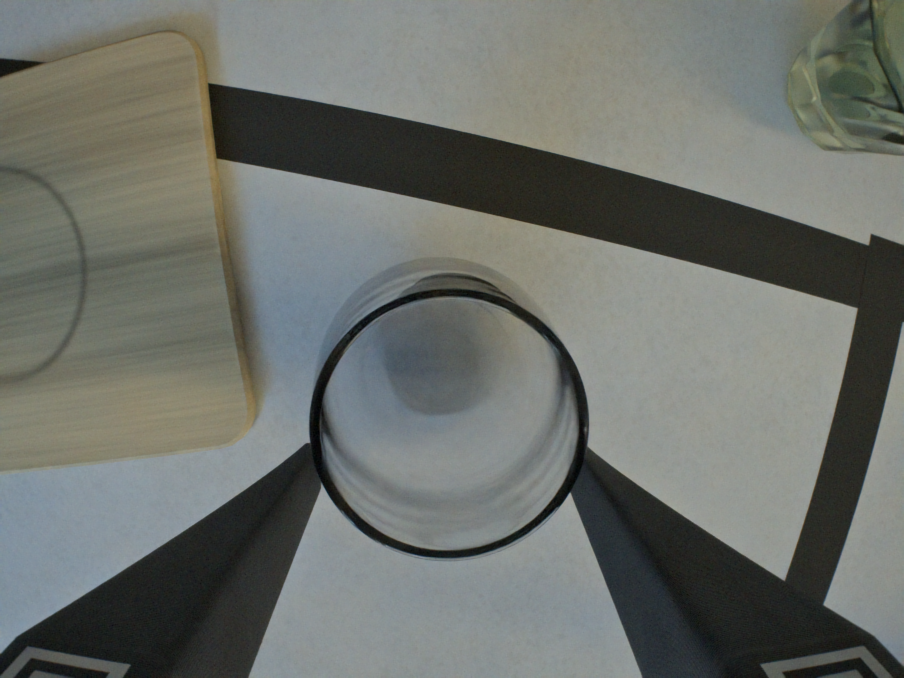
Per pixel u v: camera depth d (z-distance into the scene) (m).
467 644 0.252
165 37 0.215
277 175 0.231
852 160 0.244
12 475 0.234
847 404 0.253
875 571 0.263
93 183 0.219
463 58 0.231
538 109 0.234
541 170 0.236
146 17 0.222
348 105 0.230
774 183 0.242
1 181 0.216
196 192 0.222
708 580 0.085
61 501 0.236
